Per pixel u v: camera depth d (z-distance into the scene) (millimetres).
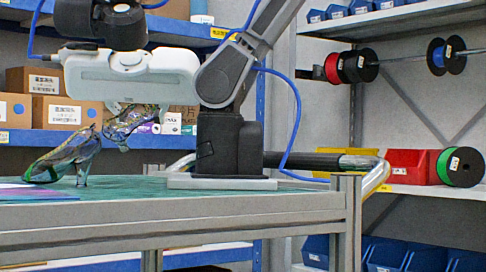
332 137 3011
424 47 2649
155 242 676
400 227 2720
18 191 728
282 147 3263
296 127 909
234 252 2597
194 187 826
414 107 2666
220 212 730
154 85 966
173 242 690
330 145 3019
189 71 937
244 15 3208
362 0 2483
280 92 3281
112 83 973
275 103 3308
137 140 2316
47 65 2593
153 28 2352
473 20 2468
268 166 1117
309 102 3126
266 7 864
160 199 681
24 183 875
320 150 2646
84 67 959
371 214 2834
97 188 825
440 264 2369
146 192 769
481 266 2236
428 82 2631
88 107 2243
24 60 2538
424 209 2635
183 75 939
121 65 954
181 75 943
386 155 2343
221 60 855
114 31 901
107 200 649
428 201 2621
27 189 761
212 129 867
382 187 2281
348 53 2589
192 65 949
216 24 3103
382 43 2806
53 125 2175
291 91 2626
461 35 2528
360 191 874
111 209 646
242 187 832
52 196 665
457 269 2152
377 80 2822
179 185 824
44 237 603
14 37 2515
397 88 2731
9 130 2040
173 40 2800
